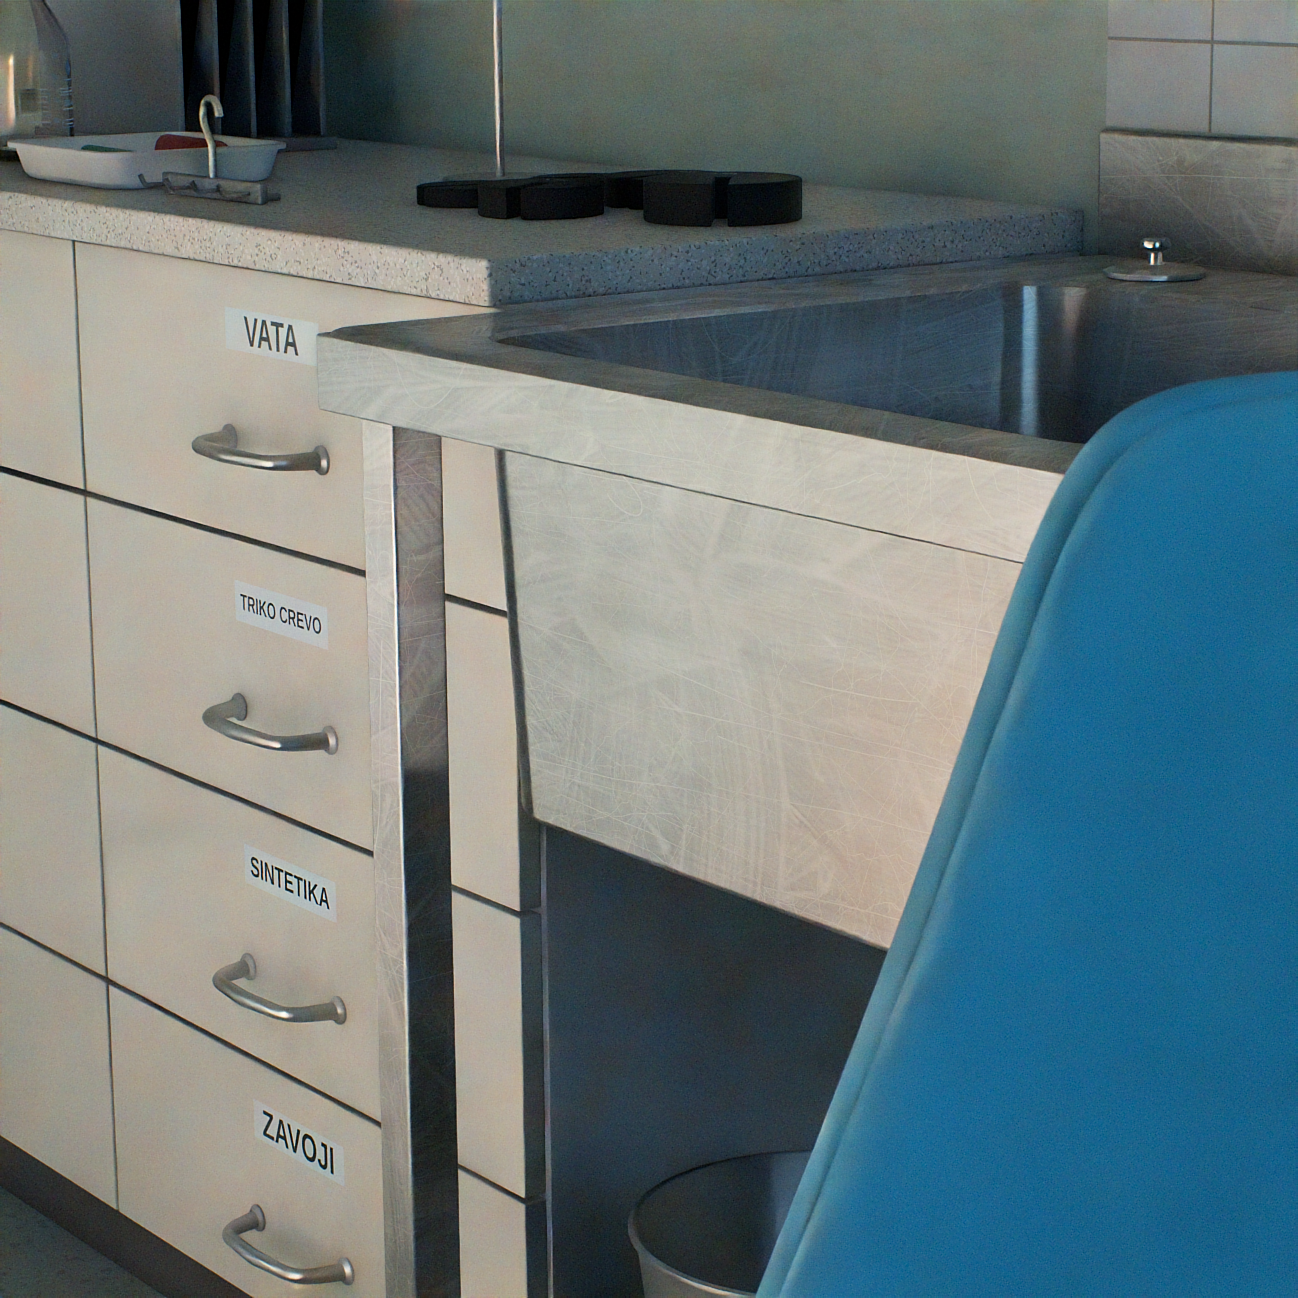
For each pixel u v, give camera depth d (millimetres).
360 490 2292
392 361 1932
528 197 2342
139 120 3009
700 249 2189
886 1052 663
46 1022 2817
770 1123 2357
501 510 1966
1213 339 2115
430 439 2001
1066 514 629
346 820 2367
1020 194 2441
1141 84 2317
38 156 2711
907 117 2529
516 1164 2245
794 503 1649
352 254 2219
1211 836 649
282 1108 2501
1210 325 2116
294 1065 2477
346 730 2350
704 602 1814
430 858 2051
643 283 2166
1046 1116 666
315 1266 2492
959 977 652
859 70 2567
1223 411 623
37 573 2717
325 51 3189
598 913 2236
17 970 2851
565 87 2881
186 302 2455
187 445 2483
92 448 2608
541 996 2222
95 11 3049
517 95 2941
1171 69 2292
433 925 2061
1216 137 2266
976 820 642
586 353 2025
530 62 2918
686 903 2279
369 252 2202
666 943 2275
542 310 2076
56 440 2657
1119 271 2217
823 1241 680
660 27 2762
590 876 2226
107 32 3036
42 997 2817
